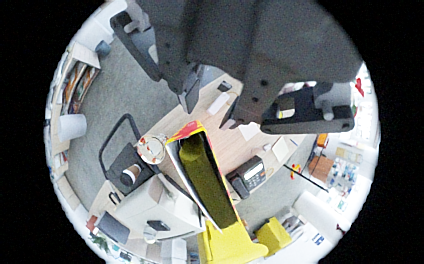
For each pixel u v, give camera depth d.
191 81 0.066
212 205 0.142
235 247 0.577
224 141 0.449
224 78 0.403
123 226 0.412
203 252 0.571
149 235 0.211
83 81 0.615
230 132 0.447
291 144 0.537
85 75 0.603
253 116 0.052
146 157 0.293
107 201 0.379
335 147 1.469
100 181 1.153
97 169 1.114
